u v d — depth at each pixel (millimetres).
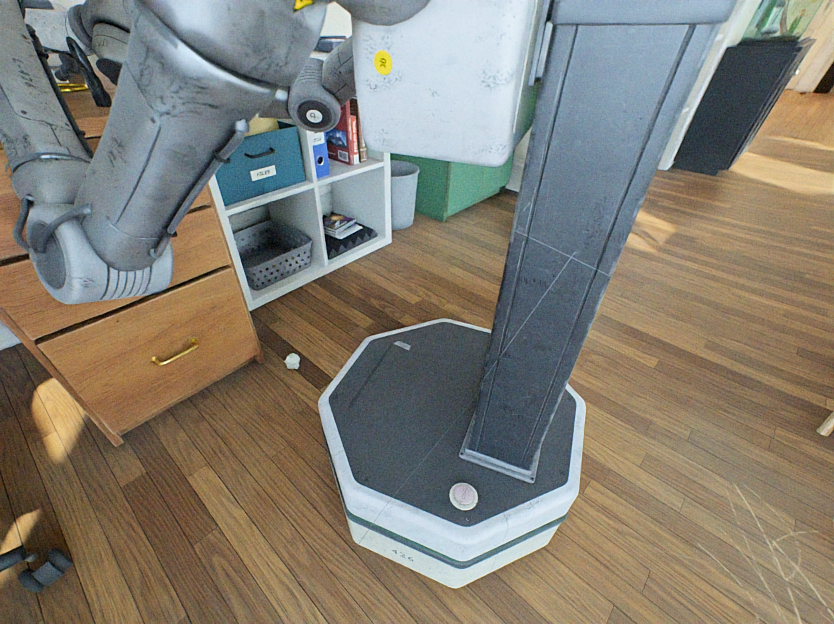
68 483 937
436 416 786
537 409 578
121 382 924
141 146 295
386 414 789
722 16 274
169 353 980
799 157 3005
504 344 527
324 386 1179
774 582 801
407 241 1895
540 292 459
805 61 5062
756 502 923
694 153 2699
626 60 305
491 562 719
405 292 1563
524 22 296
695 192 2459
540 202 396
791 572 816
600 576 796
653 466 987
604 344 1340
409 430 760
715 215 2188
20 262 698
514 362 540
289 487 933
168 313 931
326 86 718
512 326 504
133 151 301
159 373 985
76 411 1098
